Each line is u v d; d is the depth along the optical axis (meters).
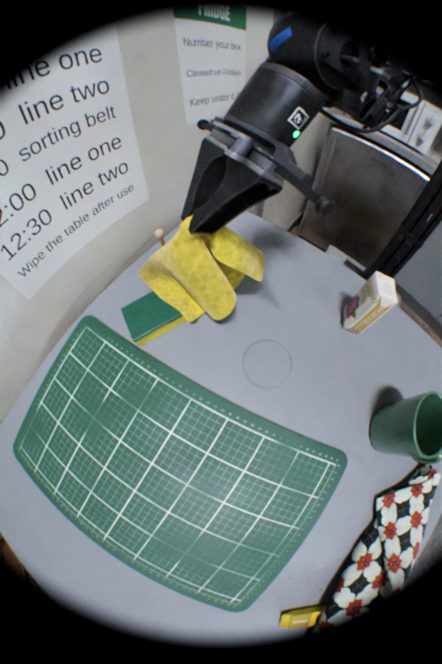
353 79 0.057
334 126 0.640
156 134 0.262
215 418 0.242
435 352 0.268
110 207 0.305
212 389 0.261
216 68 0.205
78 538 0.153
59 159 0.172
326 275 0.336
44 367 0.268
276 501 0.192
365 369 0.265
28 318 0.275
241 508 0.190
